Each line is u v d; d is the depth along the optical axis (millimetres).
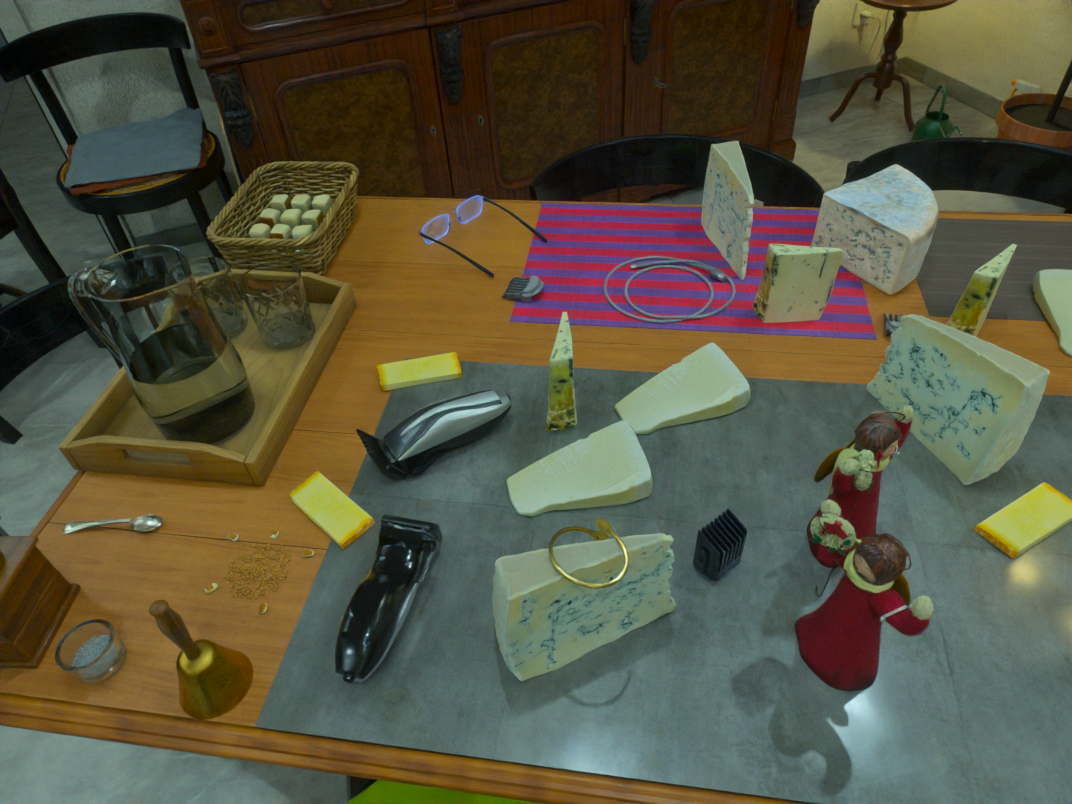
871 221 991
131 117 2343
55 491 1860
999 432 727
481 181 2359
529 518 783
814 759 597
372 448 802
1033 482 778
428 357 962
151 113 2356
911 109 3087
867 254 1020
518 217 1174
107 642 691
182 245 2647
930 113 2771
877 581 552
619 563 603
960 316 913
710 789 587
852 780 585
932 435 805
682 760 603
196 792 1331
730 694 638
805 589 705
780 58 2475
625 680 653
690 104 2466
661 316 1002
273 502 821
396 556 706
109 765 1374
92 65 2219
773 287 950
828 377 910
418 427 816
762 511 772
